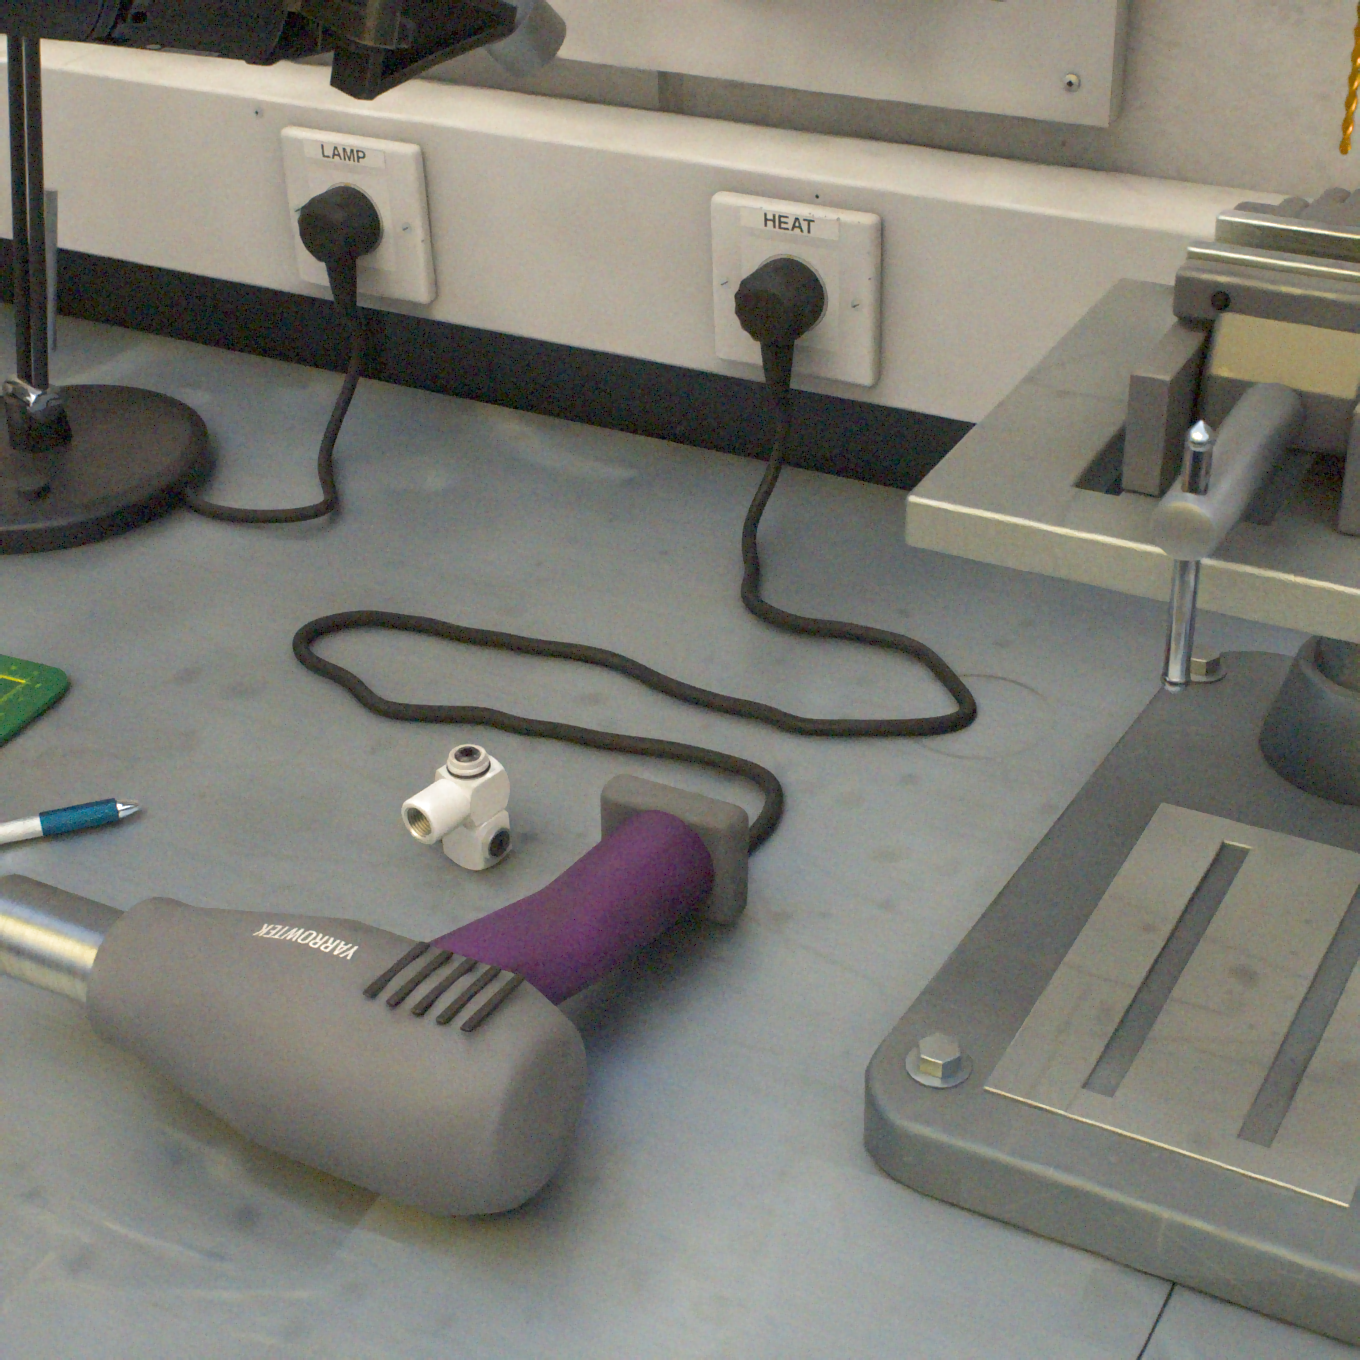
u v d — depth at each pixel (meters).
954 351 1.020
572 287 1.108
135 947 0.733
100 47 1.230
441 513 1.121
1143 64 0.974
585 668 0.991
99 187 1.233
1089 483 0.608
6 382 1.150
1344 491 0.561
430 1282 0.690
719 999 0.797
